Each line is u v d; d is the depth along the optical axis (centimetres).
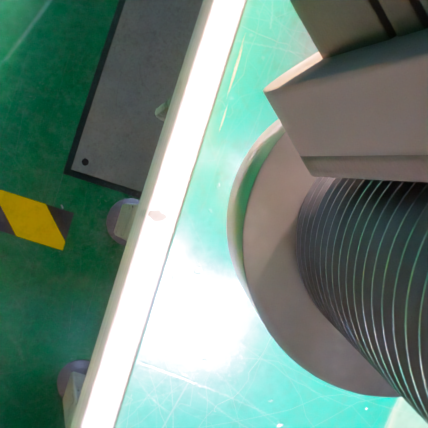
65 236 109.9
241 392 32.5
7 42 108.0
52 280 109.8
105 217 110.9
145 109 111.5
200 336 32.2
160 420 32.0
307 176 8.2
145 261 31.7
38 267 109.4
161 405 31.9
